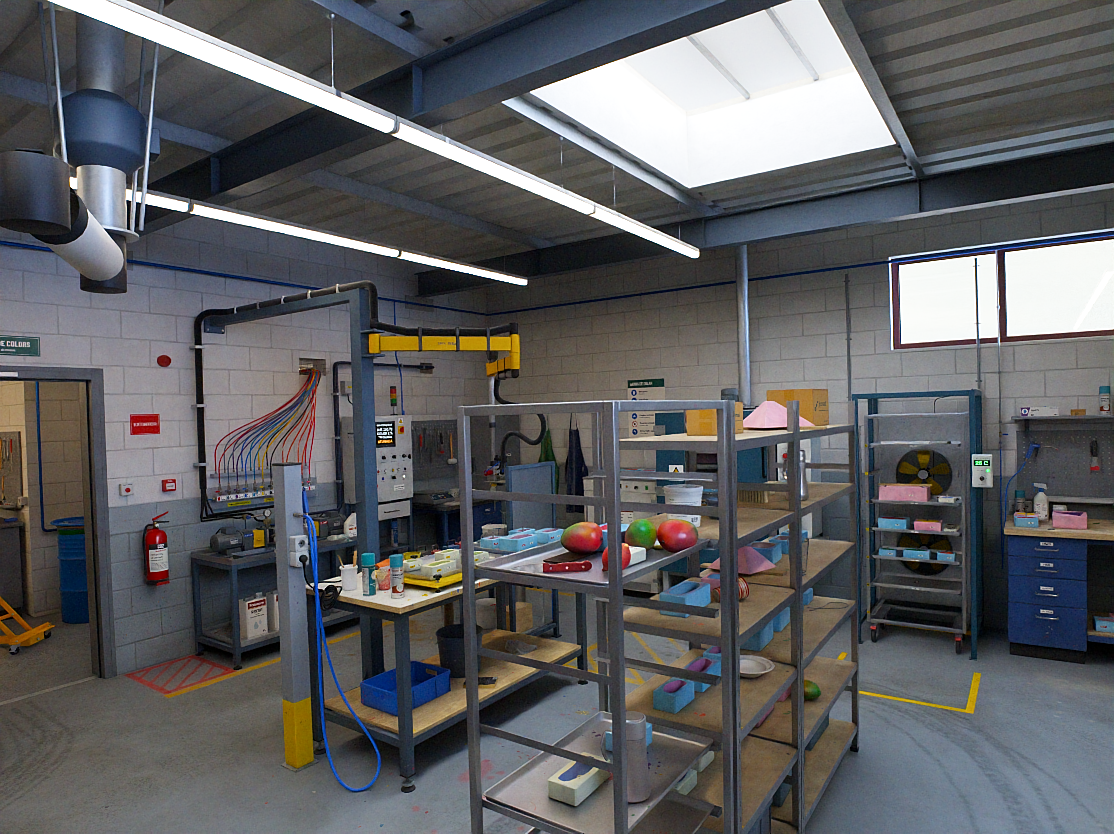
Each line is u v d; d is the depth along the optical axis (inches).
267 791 128.21
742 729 83.67
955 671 176.53
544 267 249.43
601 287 286.11
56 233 71.03
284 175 138.63
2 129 143.99
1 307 168.29
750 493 114.02
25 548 250.89
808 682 120.53
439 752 142.65
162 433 200.85
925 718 150.60
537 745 65.45
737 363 254.10
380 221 223.51
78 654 207.03
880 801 119.26
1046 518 193.70
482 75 107.90
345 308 255.81
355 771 135.37
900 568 215.86
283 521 135.76
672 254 220.47
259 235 227.26
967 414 196.37
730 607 80.18
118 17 74.53
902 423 214.44
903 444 196.11
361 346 171.24
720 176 192.57
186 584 205.91
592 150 160.23
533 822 66.01
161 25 78.25
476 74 108.60
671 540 75.68
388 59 121.63
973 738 140.37
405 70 115.75
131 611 192.90
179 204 142.67
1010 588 184.64
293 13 106.28
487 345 177.91
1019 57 124.66
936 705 156.86
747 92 185.25
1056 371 198.49
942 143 167.02
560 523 301.36
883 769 129.97
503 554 161.15
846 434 232.89
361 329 171.30
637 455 278.81
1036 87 137.02
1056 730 141.81
